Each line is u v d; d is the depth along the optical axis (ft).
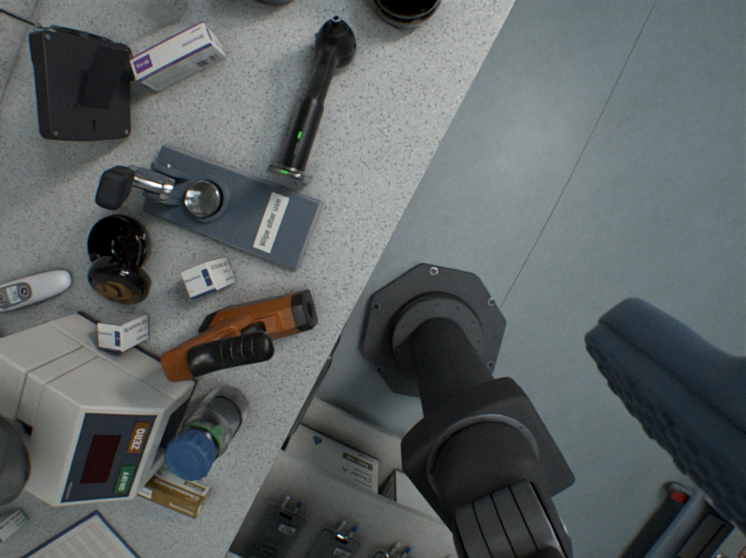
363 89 1.641
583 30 4.231
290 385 1.846
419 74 1.626
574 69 4.310
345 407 4.997
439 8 1.577
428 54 1.611
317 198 1.715
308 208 1.681
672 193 4.496
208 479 1.939
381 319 4.659
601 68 4.295
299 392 1.850
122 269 1.567
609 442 5.012
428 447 2.055
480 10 1.574
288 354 1.823
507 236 4.634
